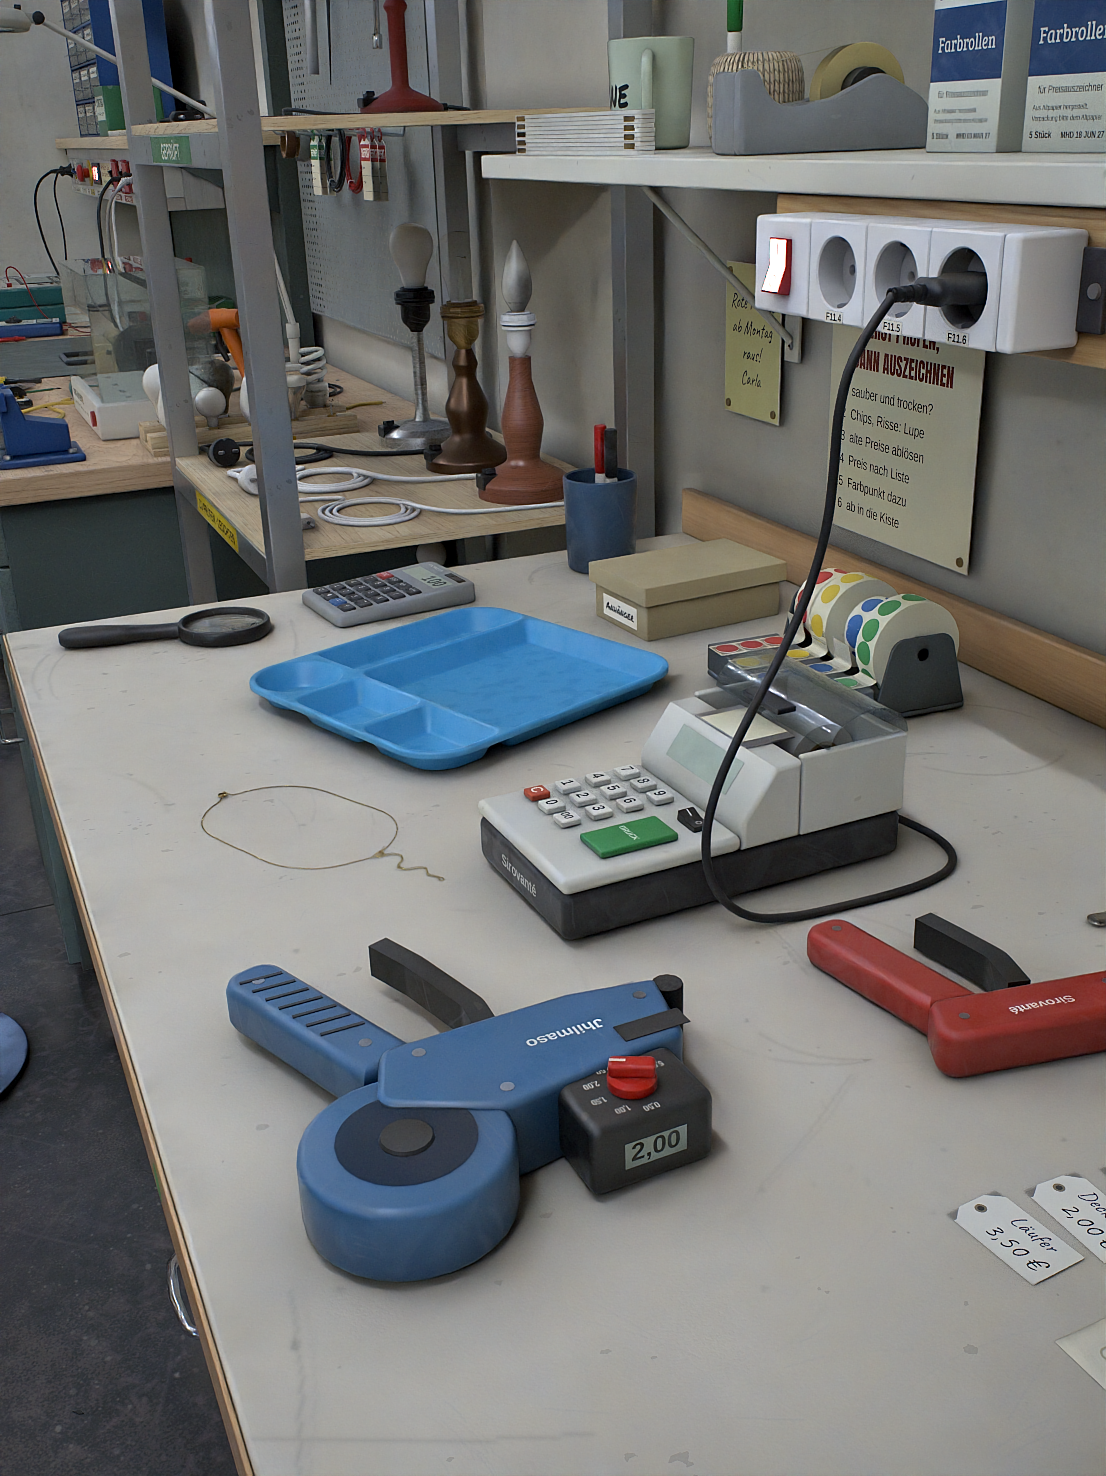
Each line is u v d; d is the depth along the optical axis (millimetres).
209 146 1450
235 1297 583
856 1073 706
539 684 1203
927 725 1103
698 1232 609
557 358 1923
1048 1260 587
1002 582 1193
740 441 1533
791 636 778
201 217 3722
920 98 1054
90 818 999
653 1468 503
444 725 1104
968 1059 692
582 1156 626
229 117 1373
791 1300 572
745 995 772
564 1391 535
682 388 1627
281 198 2835
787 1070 710
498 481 1708
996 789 995
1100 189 698
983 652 1194
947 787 1001
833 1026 743
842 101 1041
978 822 950
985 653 1192
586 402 1865
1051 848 914
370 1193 579
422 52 2079
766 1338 555
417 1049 663
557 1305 574
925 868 895
